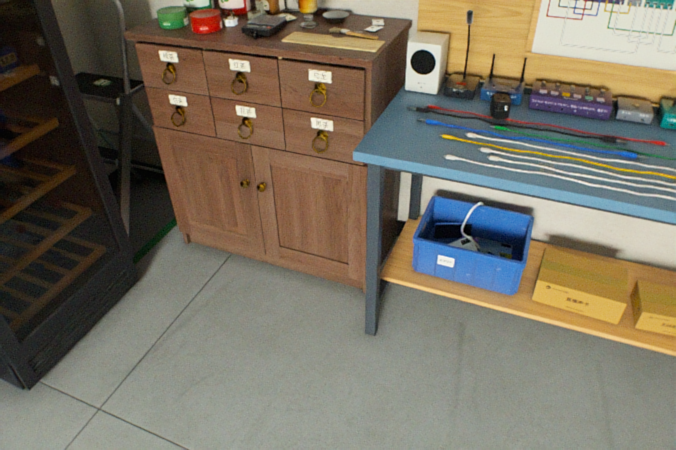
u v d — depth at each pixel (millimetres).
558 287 1746
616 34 1496
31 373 1714
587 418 1621
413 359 1831
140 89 2140
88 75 2252
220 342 1915
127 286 2094
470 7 1686
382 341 1900
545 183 1278
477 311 2004
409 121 1565
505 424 1617
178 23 1775
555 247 2051
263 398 1720
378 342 1897
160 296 2114
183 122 1885
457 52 1789
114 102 2041
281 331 1951
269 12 1875
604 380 1732
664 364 1773
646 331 1694
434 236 2086
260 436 1609
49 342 1771
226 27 1774
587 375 1751
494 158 1368
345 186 1805
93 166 1759
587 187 1260
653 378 1729
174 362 1846
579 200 1248
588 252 2054
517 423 1618
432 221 2129
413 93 1730
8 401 1722
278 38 1659
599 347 1844
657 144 1421
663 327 1669
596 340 1870
